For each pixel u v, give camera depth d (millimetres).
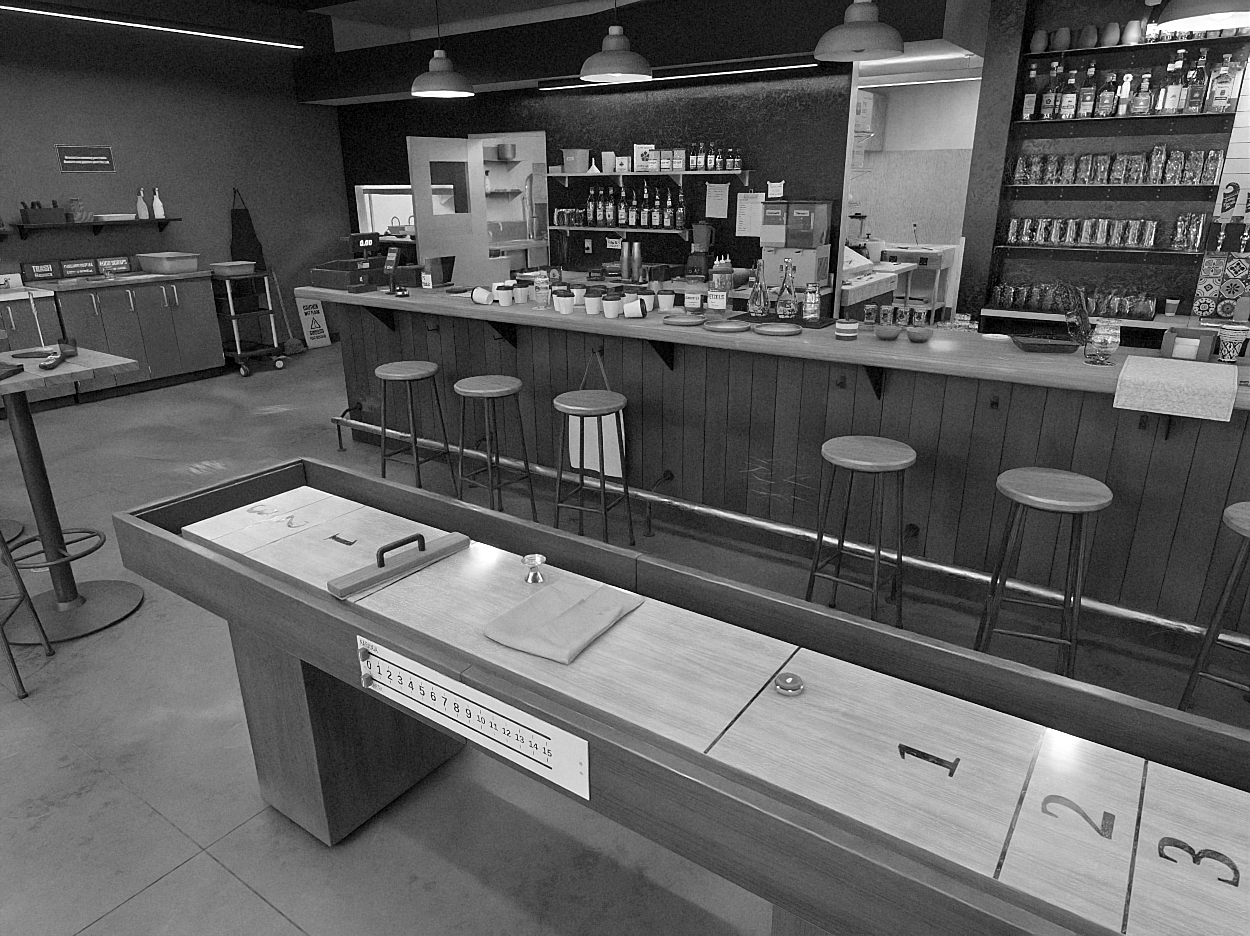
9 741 2620
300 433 5798
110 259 7062
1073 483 2593
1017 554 3257
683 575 1898
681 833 1291
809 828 1146
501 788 2395
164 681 2927
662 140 6520
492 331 4583
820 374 3525
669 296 3988
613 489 4115
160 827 2263
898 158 9915
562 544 2101
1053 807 1240
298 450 5431
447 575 1989
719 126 6212
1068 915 1069
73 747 2589
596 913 1984
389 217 9393
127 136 7013
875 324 3492
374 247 5072
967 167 9509
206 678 2942
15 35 6252
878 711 1467
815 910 1174
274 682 2080
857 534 3636
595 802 1393
